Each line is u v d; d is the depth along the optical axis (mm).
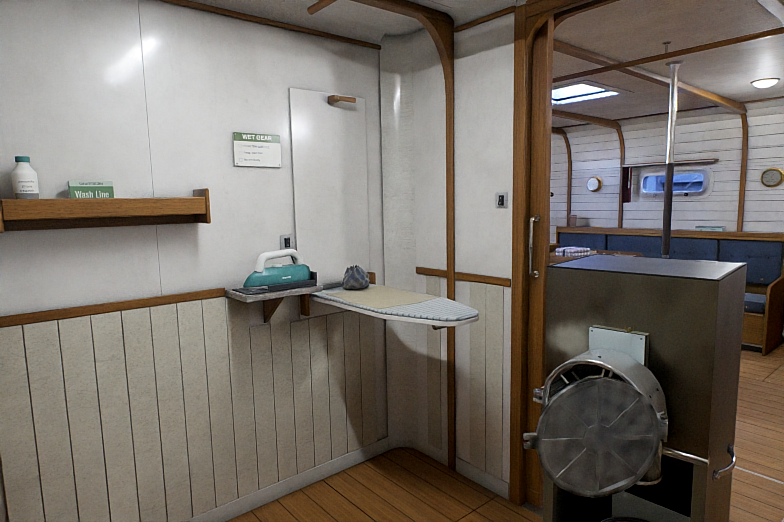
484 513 2056
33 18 1512
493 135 2022
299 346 2193
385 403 2566
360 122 2300
